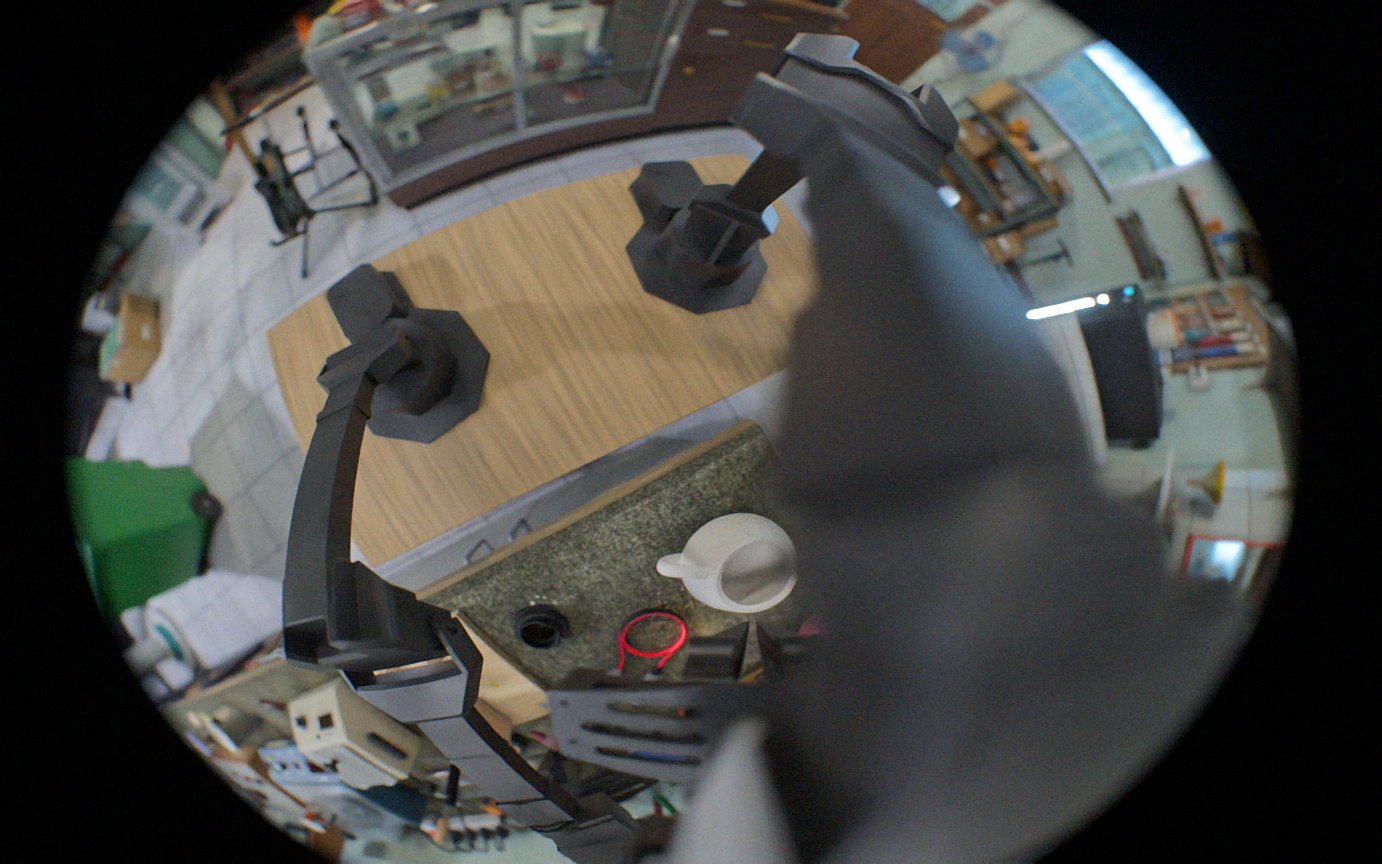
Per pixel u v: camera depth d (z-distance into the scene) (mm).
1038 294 1768
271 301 813
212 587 642
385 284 363
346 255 910
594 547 380
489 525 941
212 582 647
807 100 74
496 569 351
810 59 83
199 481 663
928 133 102
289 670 242
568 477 1138
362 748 188
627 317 483
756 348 530
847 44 78
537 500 977
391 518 394
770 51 735
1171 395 467
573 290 464
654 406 490
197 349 671
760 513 430
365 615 120
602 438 472
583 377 467
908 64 1155
